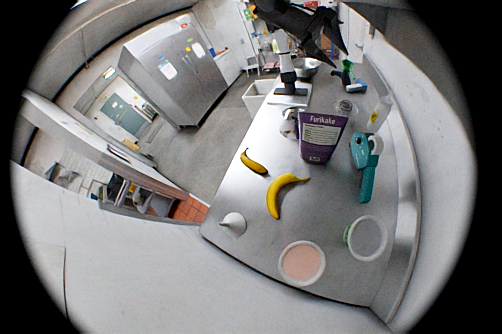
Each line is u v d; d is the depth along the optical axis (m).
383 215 0.232
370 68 0.429
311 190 0.367
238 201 0.443
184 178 1.903
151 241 0.233
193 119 2.131
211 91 2.272
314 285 0.231
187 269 0.209
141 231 0.243
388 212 0.227
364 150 0.260
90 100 1.785
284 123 0.461
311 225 0.320
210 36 2.251
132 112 3.531
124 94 3.006
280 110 0.579
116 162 0.797
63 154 0.739
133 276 0.108
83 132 0.657
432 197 0.099
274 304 0.177
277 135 0.514
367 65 0.461
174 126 2.571
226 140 1.933
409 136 0.204
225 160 1.749
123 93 2.959
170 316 0.079
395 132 0.277
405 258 0.111
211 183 1.655
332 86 0.536
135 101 3.482
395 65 0.214
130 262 0.130
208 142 2.080
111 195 0.907
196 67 1.776
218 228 0.420
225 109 2.393
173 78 1.523
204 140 2.152
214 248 0.392
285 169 0.434
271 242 0.339
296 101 0.550
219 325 0.095
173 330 0.060
